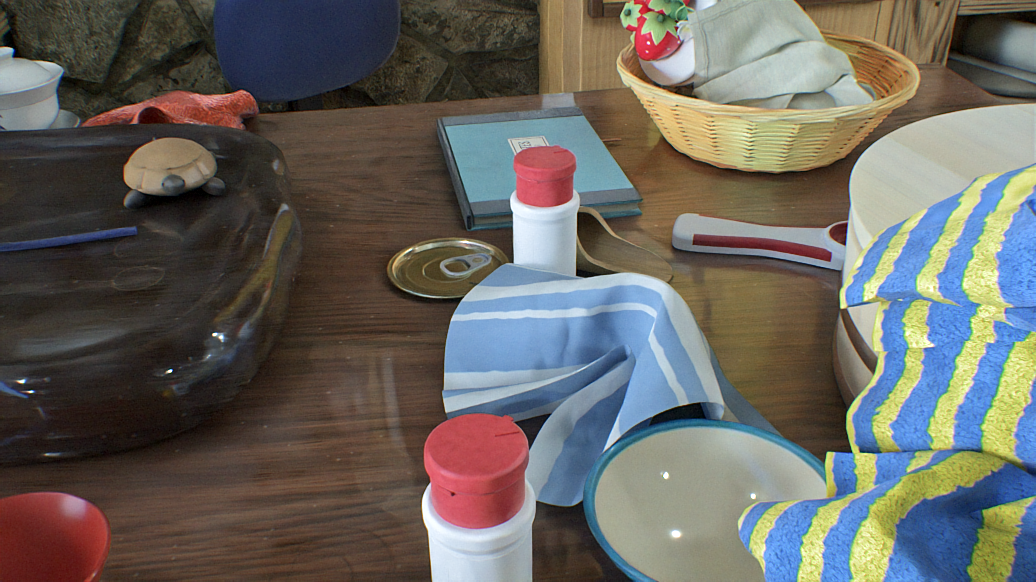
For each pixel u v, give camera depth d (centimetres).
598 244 66.4
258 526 44.6
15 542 39.6
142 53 152.9
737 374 54.4
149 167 63.6
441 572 35.8
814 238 65.9
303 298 62.4
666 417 51.2
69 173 69.3
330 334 58.6
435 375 54.8
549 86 158.2
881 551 32.1
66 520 39.6
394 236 69.7
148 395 46.6
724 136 75.4
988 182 39.4
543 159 57.0
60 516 39.7
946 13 139.7
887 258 40.0
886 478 37.7
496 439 34.6
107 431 46.5
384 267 65.8
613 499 41.8
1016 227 35.3
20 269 57.0
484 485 33.0
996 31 154.2
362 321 59.9
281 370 55.4
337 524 44.7
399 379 54.5
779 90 75.1
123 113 81.8
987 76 152.5
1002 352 37.1
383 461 48.4
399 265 65.7
